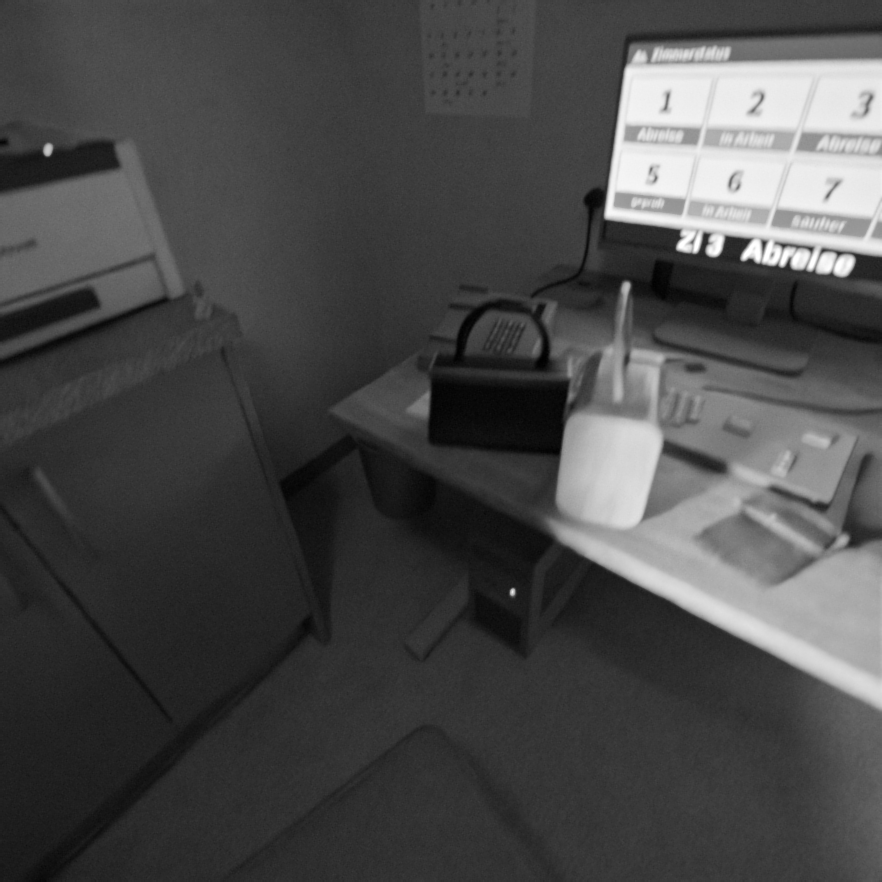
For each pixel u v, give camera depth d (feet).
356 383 5.968
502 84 3.729
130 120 3.388
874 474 2.121
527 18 3.411
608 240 3.182
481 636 4.331
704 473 2.197
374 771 2.242
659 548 1.905
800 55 2.263
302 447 5.668
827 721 3.682
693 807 3.331
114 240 2.316
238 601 3.362
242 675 3.985
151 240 2.437
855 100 2.234
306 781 3.567
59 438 2.189
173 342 2.285
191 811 3.467
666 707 3.813
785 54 2.290
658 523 1.997
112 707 2.894
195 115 3.674
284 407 5.269
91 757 2.905
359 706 3.940
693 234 2.881
